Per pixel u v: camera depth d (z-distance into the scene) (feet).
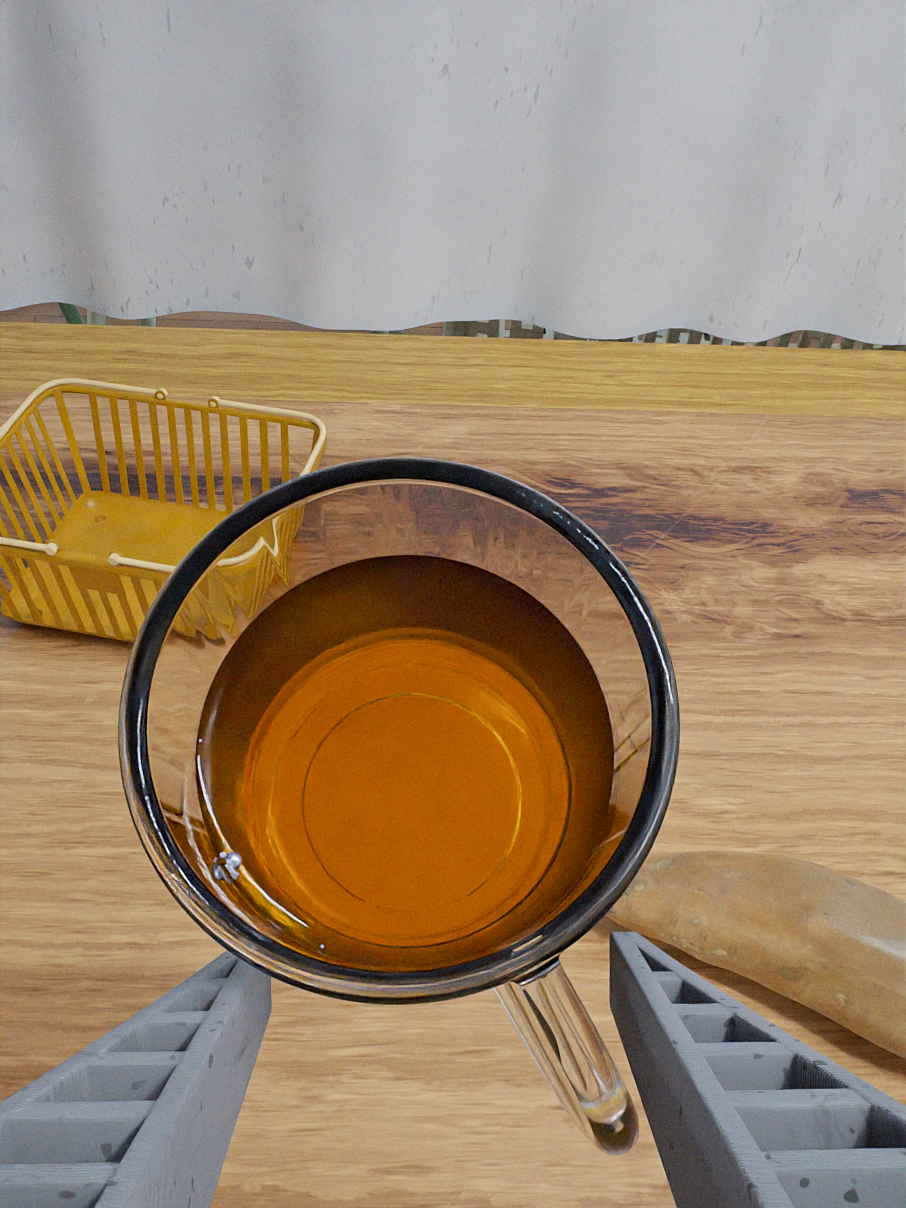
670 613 1.971
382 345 2.613
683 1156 0.359
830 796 1.688
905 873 1.593
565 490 2.221
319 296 2.596
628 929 1.503
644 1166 1.279
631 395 2.508
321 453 1.854
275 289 2.631
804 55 2.248
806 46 2.236
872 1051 1.395
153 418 1.954
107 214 2.448
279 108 2.313
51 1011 1.378
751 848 1.611
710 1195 0.323
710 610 1.982
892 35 2.256
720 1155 0.311
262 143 2.378
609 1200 1.250
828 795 1.689
